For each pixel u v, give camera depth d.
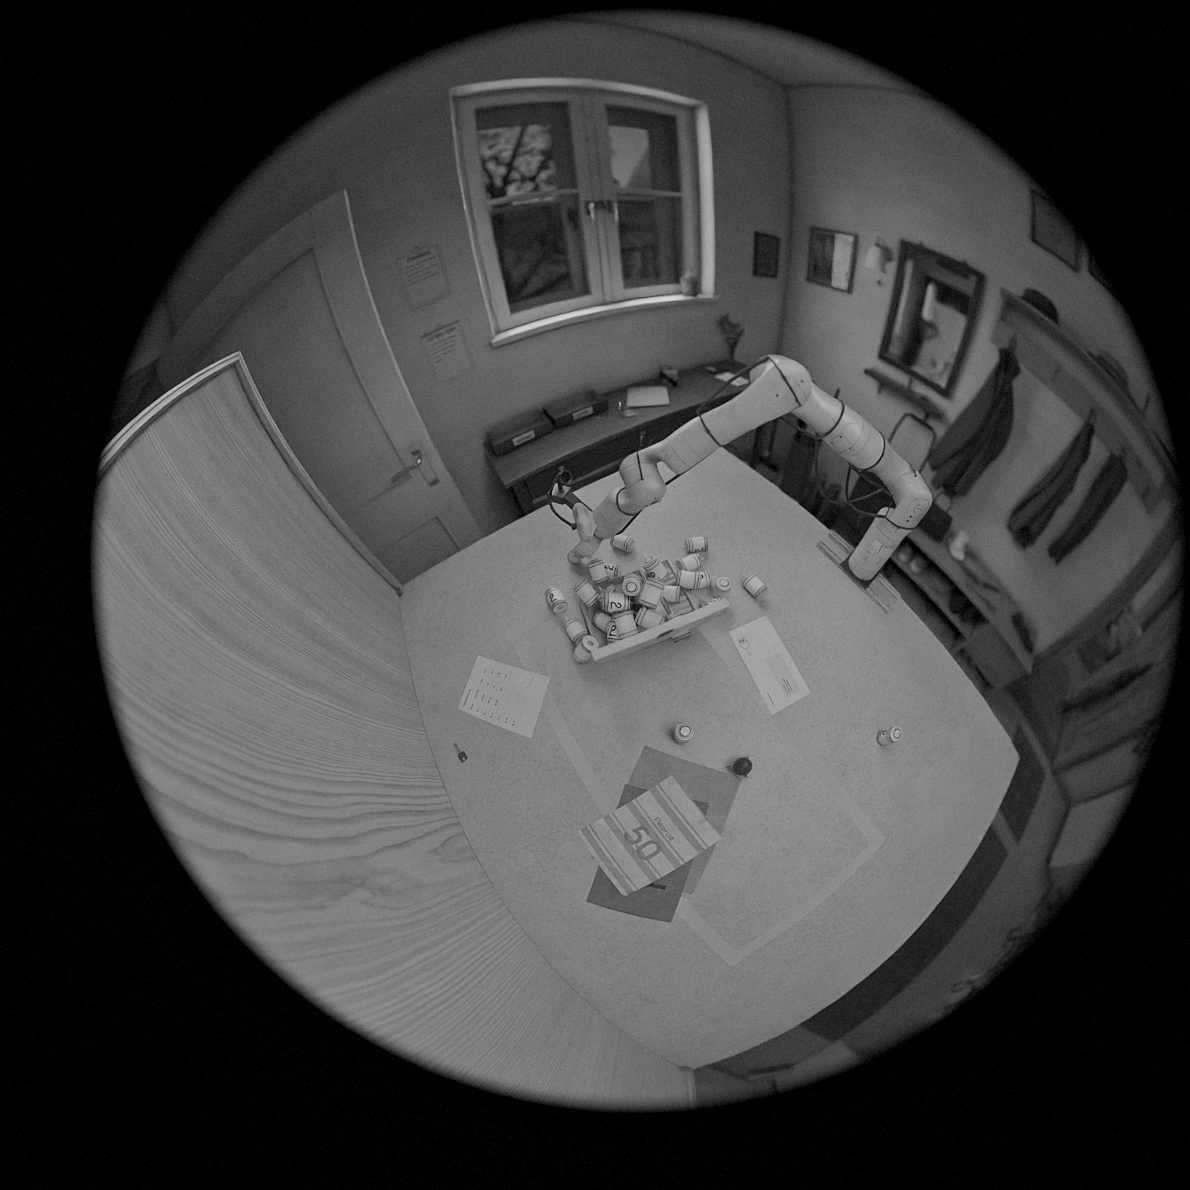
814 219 0.886
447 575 0.883
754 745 0.567
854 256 0.888
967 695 0.514
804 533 0.890
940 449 1.076
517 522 0.992
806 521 0.918
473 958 0.171
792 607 0.750
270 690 0.214
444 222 0.491
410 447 0.841
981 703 0.484
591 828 0.483
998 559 1.008
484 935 0.240
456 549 1.242
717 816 0.485
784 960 0.234
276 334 0.303
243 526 0.242
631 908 0.370
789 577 0.803
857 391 1.445
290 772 0.174
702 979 0.234
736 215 0.906
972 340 0.658
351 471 0.751
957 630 1.309
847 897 0.306
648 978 0.246
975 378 0.757
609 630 0.671
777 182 0.763
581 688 0.670
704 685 0.657
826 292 1.196
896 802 0.418
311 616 0.388
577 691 0.666
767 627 0.723
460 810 0.492
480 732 0.608
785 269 1.273
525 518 1.000
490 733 0.607
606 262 0.978
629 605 0.680
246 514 0.253
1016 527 0.769
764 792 0.503
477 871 0.389
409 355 0.771
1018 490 0.773
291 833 0.110
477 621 0.783
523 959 0.238
